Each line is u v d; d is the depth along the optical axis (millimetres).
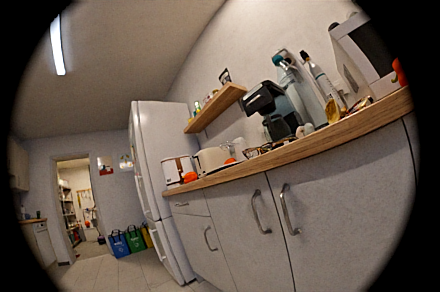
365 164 173
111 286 852
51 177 1497
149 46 1226
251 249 428
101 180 2121
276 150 291
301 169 285
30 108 888
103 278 986
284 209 283
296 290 279
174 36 1217
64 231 1433
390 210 122
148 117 1256
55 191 1533
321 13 420
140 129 1183
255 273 418
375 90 192
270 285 362
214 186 553
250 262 436
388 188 132
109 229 1909
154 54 1360
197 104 1197
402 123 102
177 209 933
